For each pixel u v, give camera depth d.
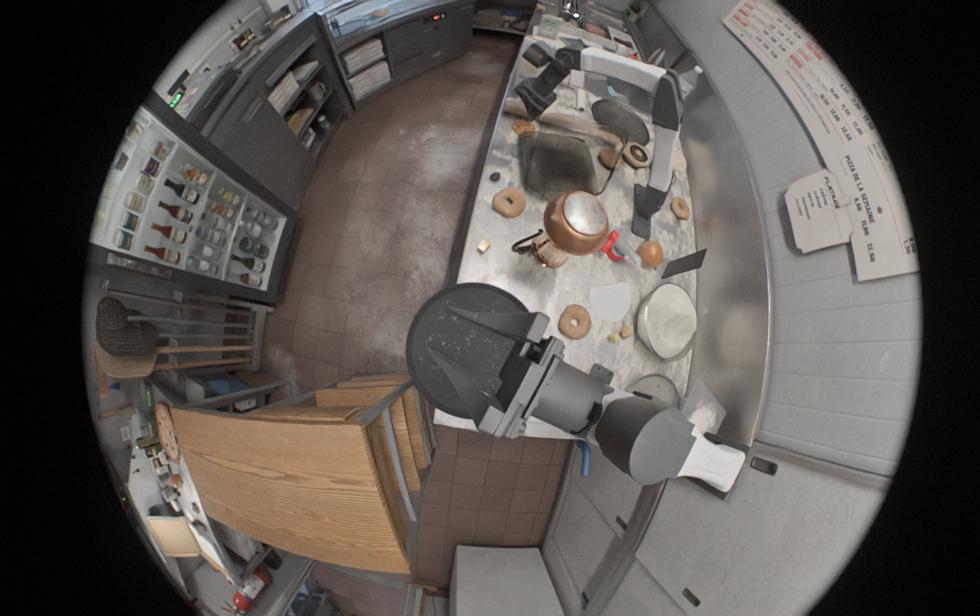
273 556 0.829
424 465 1.192
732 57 0.325
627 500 0.842
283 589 0.670
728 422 0.492
